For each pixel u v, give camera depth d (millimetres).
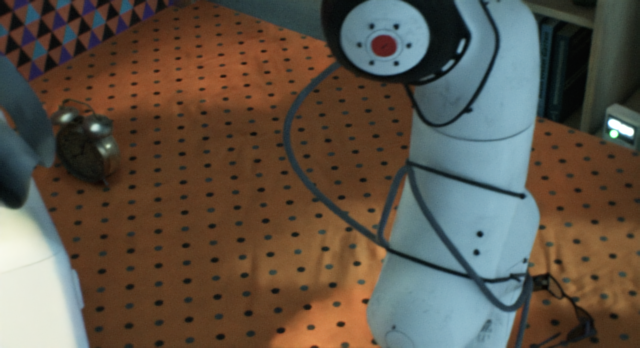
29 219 1146
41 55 2095
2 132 1065
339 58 872
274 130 1940
